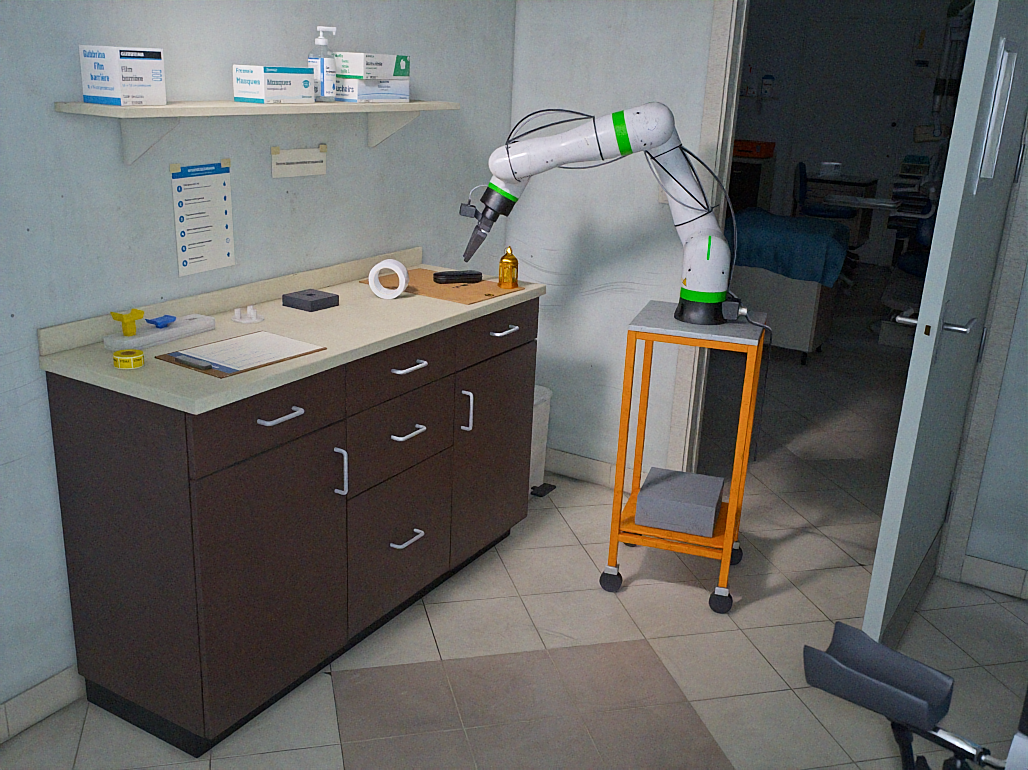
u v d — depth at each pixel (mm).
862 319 6820
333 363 2310
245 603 2243
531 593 3084
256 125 2625
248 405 2123
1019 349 3019
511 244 3850
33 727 2377
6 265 2097
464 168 3512
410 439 2690
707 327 2855
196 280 2555
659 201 3485
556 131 3631
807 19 8618
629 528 3052
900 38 8284
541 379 3935
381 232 3177
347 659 2703
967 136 2147
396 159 3168
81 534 2293
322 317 2629
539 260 3804
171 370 2139
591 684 2643
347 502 2501
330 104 2556
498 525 3240
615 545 3060
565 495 3800
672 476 3199
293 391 2239
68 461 2246
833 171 8370
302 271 2893
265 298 2759
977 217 2447
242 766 2280
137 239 2371
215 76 2475
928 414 2445
